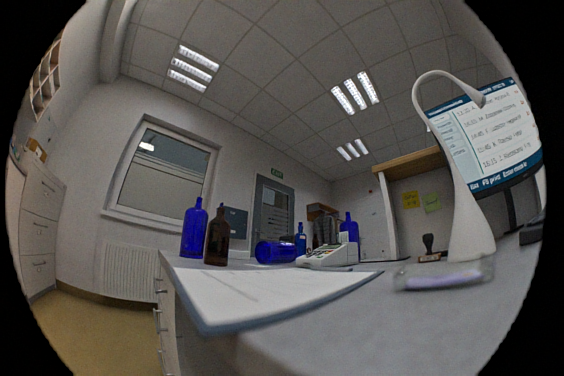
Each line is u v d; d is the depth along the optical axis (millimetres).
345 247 439
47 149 446
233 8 821
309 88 1748
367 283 173
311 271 315
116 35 553
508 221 152
